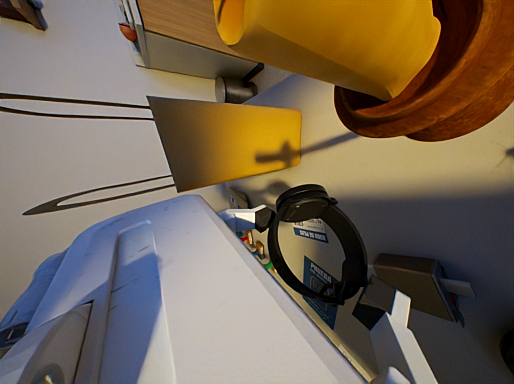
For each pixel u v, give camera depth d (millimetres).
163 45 877
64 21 858
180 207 104
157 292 53
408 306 57
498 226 107
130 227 84
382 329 55
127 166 1187
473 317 129
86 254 64
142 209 99
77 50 909
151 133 1224
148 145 1232
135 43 951
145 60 1005
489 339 125
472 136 106
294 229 314
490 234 110
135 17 703
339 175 198
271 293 52
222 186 1737
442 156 120
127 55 1036
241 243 75
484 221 111
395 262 153
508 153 96
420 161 131
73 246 69
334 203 110
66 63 898
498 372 126
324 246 255
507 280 110
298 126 220
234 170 174
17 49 797
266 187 366
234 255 66
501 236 107
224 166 166
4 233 922
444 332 149
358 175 178
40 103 880
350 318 250
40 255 1033
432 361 165
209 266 61
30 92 852
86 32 912
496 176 102
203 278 56
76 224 1100
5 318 53
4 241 929
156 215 94
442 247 134
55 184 992
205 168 155
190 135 139
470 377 141
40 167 939
